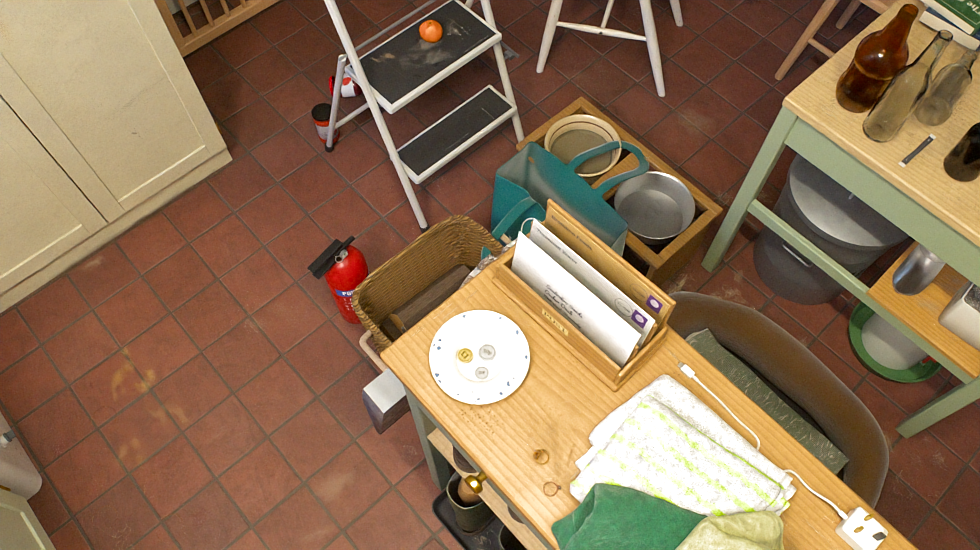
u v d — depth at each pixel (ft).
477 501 5.101
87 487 6.120
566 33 8.487
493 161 7.651
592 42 8.414
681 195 6.590
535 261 3.481
